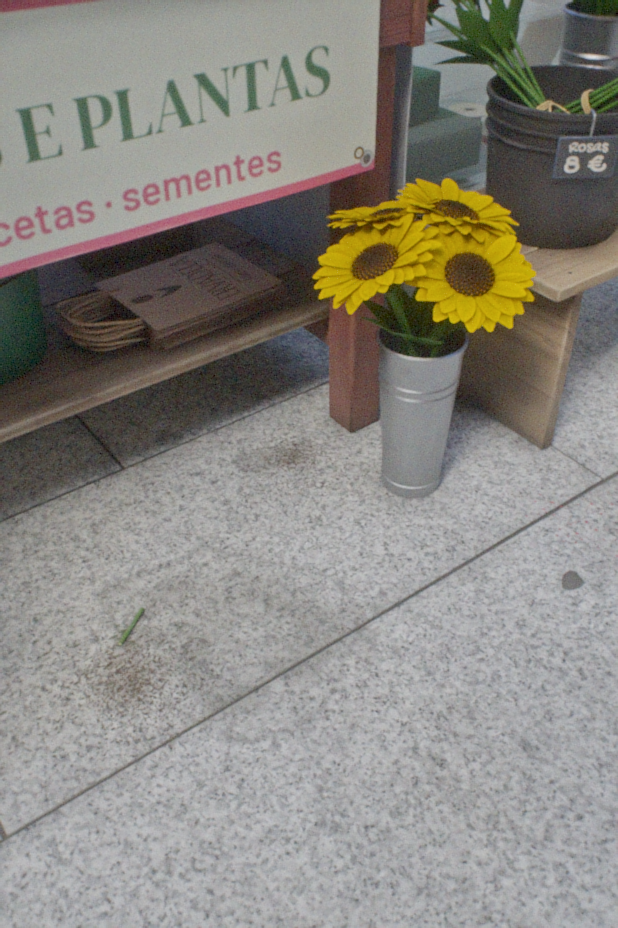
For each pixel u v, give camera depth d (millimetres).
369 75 1018
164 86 879
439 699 1007
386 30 1010
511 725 980
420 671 1038
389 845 874
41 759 952
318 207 1368
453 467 1329
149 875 853
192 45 875
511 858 863
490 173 1234
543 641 1071
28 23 772
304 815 900
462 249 1020
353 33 977
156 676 1036
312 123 1006
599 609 1110
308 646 1068
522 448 1363
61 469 1335
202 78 899
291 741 967
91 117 850
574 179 1153
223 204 993
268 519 1244
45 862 864
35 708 1002
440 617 1102
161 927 816
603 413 1432
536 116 1110
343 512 1254
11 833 890
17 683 1029
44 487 1303
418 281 993
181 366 1198
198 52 882
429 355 1225
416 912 824
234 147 963
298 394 1487
